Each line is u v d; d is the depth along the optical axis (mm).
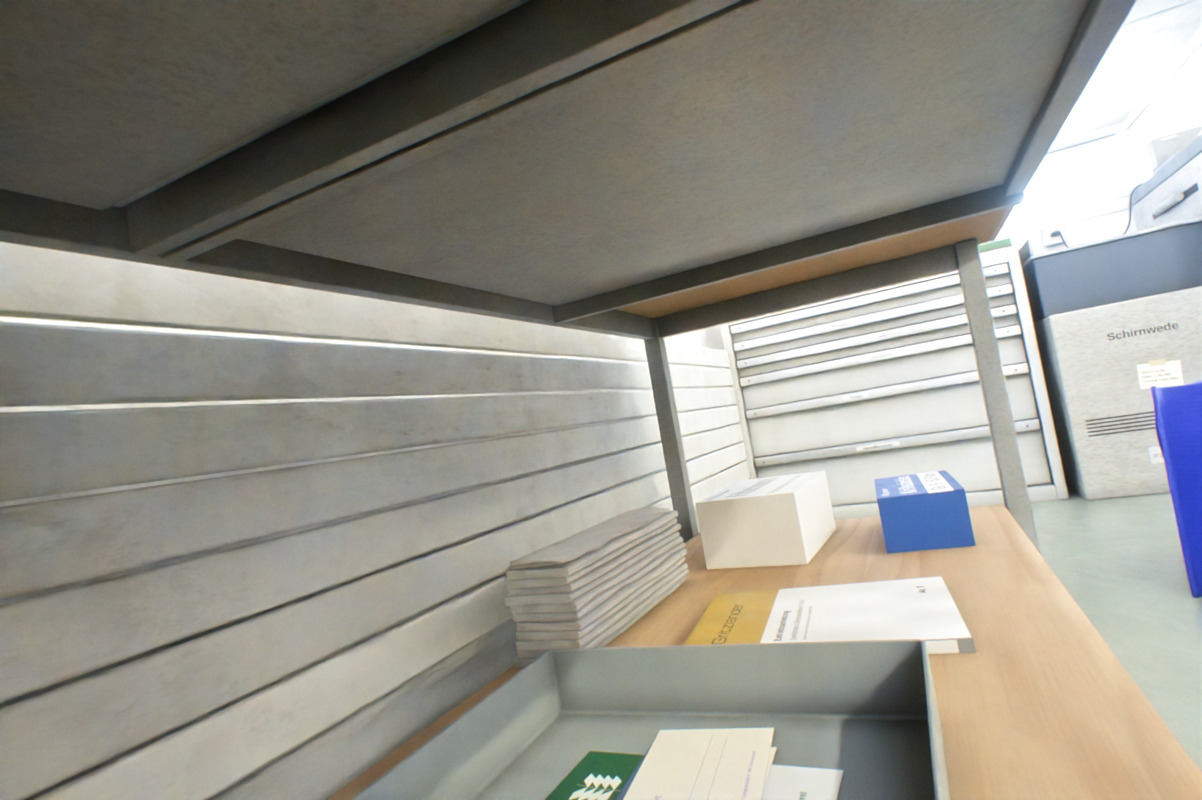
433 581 874
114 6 214
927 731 483
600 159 397
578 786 487
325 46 251
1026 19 320
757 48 304
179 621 581
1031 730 466
